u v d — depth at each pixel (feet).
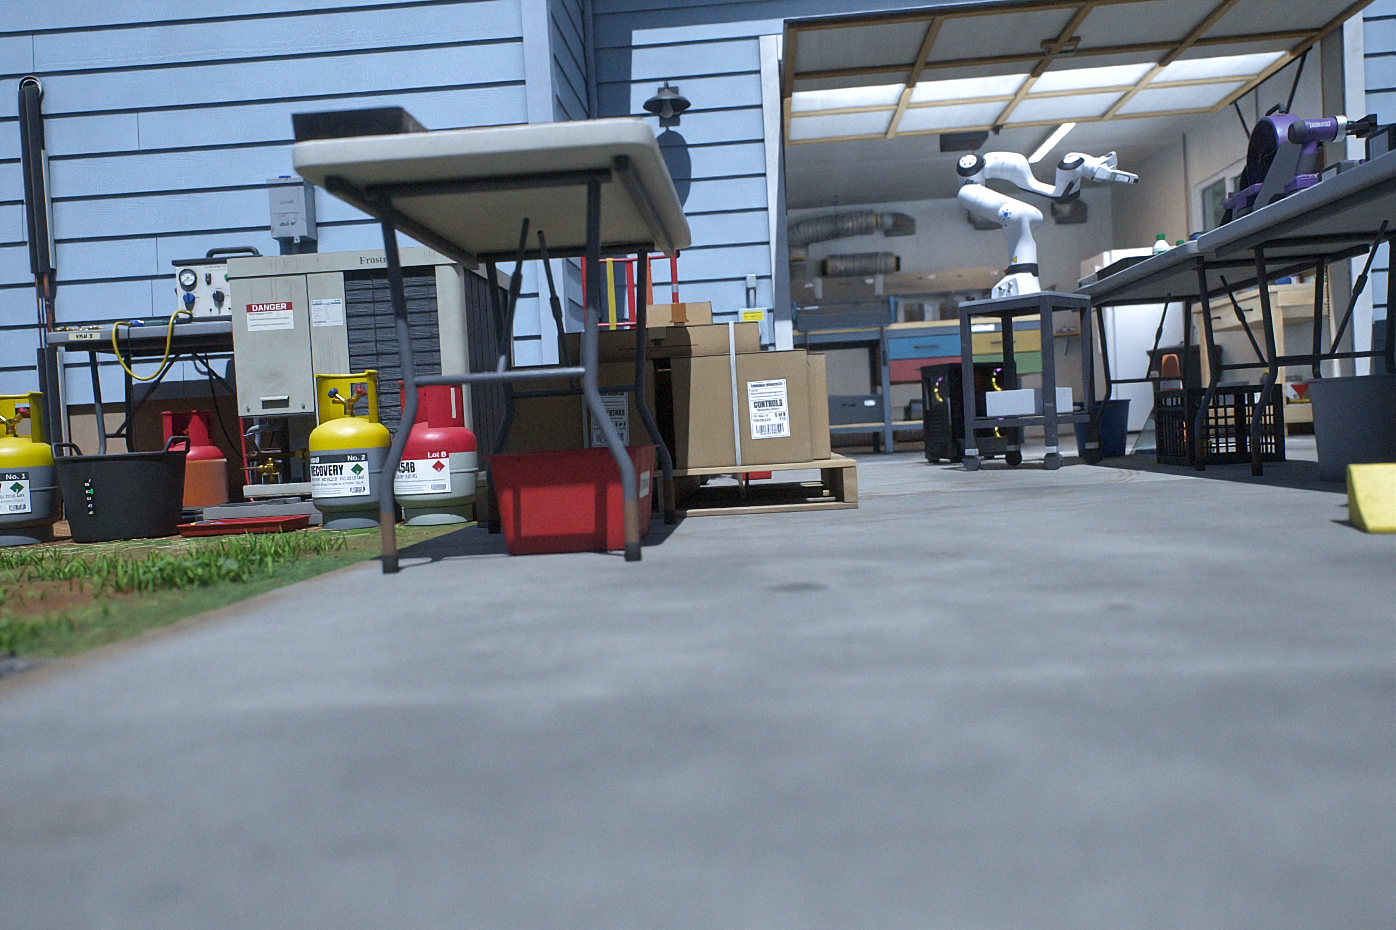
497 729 2.728
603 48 18.564
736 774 2.263
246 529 10.285
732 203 18.450
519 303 14.849
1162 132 28.767
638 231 8.133
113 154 15.182
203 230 15.127
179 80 15.080
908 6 18.188
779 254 18.347
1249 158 10.719
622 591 5.029
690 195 18.507
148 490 10.462
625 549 6.199
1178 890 1.618
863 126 21.938
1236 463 12.697
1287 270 12.740
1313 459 12.720
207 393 15.144
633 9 18.477
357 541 8.826
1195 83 20.174
